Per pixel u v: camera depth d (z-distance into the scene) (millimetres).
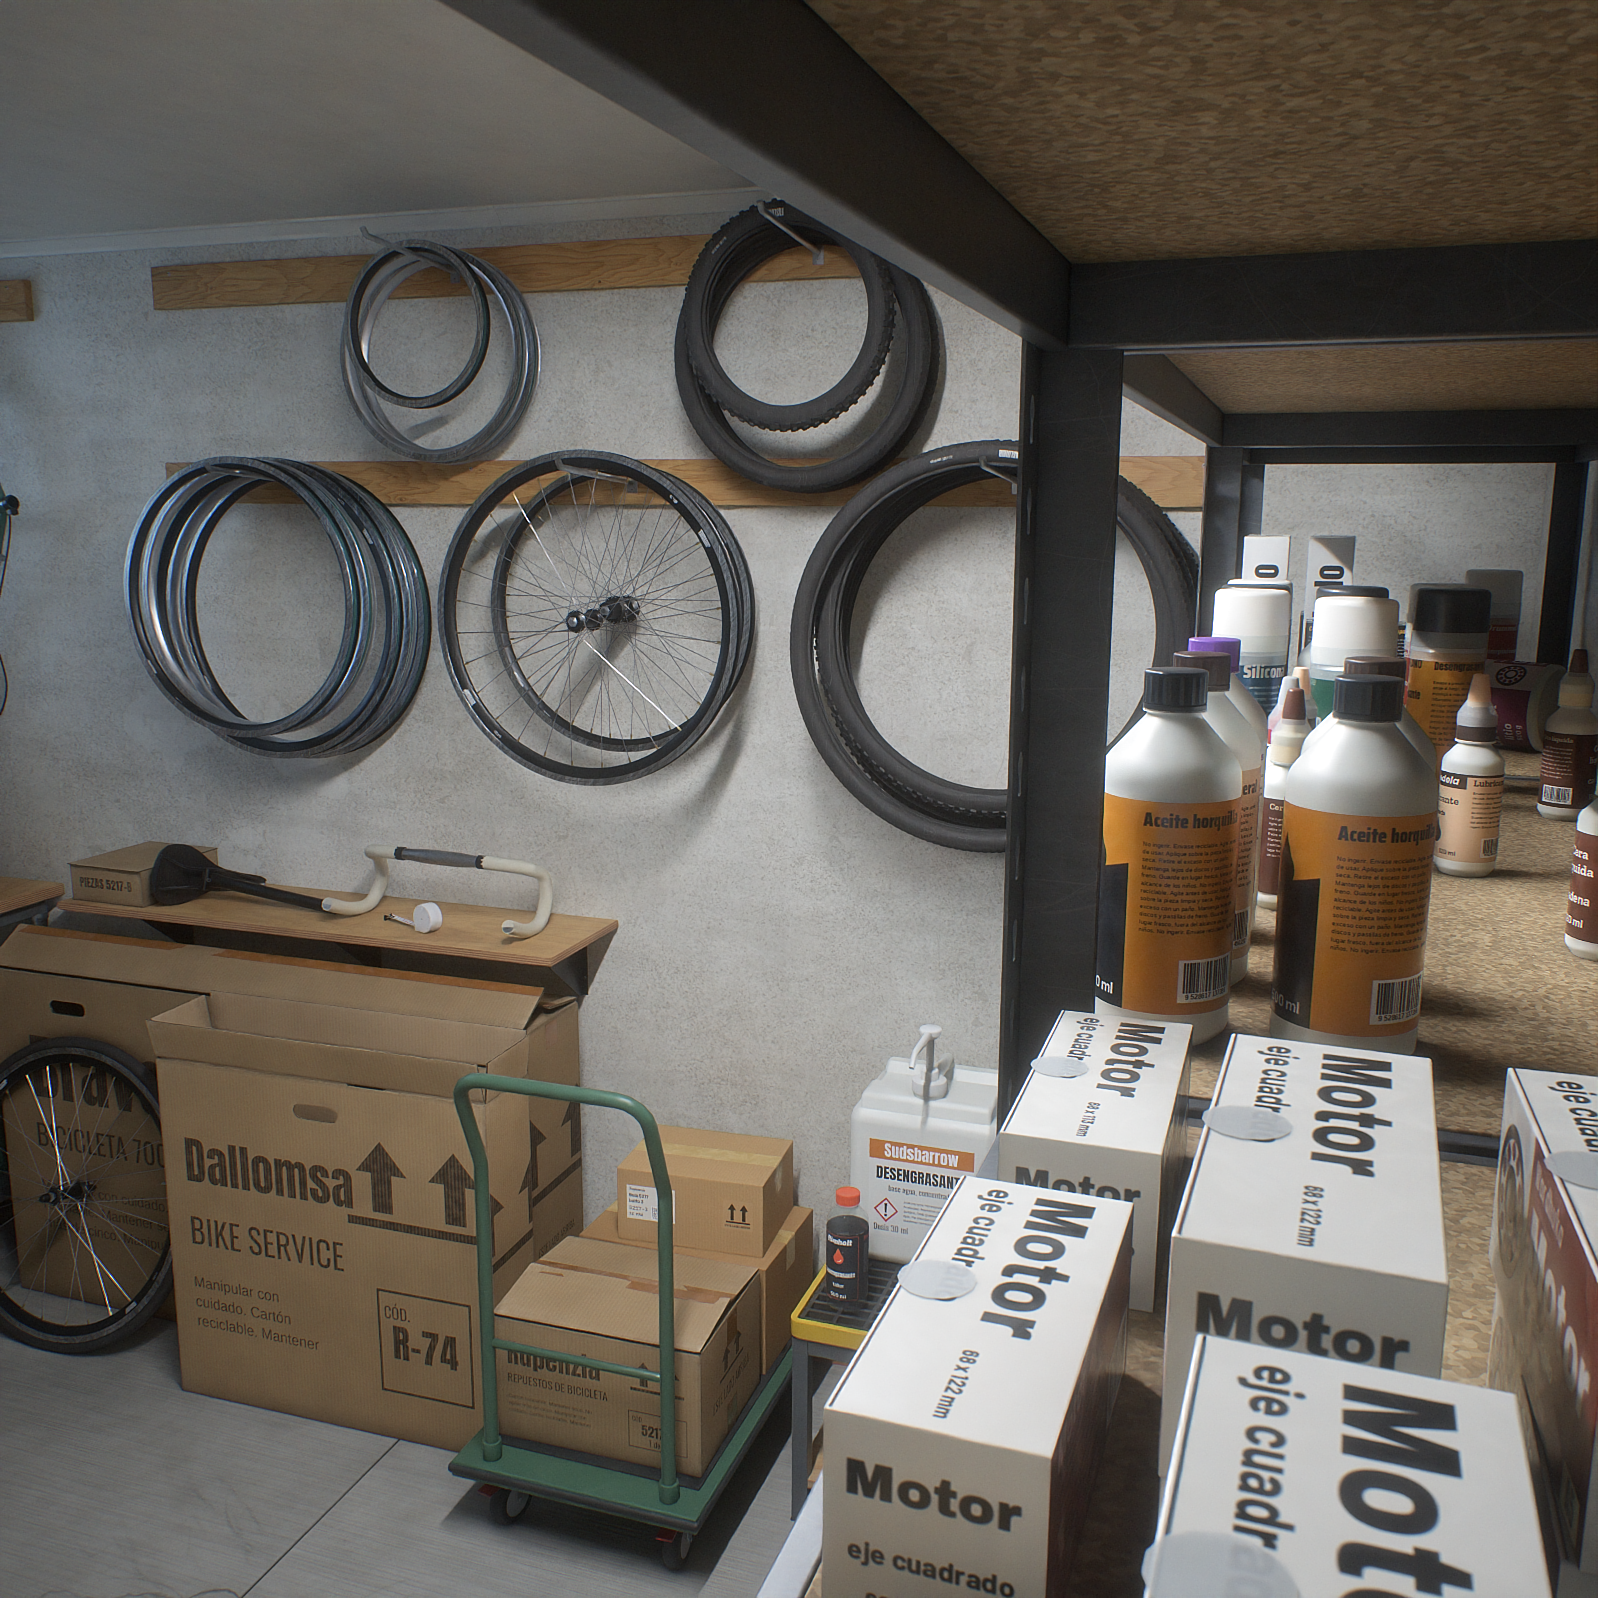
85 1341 3185
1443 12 300
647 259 2876
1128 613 2717
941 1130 2719
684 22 246
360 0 1760
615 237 2912
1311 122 386
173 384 3314
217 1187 2951
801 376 2839
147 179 2731
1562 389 1213
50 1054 3272
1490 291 563
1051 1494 338
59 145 2477
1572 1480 309
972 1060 2974
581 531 2804
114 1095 3273
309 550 3274
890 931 2982
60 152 2526
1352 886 702
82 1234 3384
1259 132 396
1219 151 417
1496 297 563
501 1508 2639
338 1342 2925
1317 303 583
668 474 2886
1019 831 661
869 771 2843
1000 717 2830
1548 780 1315
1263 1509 230
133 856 3366
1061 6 298
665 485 2705
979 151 419
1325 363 1011
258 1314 2979
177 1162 2972
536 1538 2646
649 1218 2906
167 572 3219
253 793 3443
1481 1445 246
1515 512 2480
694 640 3010
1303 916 720
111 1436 2929
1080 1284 410
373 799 3336
